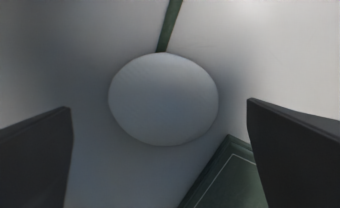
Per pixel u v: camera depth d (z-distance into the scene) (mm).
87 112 136
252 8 130
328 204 56
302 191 65
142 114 135
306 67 147
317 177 59
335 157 53
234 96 147
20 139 54
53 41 120
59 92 130
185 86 131
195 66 127
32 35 117
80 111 135
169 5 117
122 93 127
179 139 147
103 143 145
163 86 129
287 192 73
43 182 63
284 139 73
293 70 147
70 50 123
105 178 154
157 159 155
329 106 160
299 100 155
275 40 138
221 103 147
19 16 113
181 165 159
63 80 128
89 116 137
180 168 160
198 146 156
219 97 146
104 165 150
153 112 135
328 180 55
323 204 57
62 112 77
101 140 144
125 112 132
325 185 56
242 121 154
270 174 83
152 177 159
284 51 141
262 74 145
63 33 119
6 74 121
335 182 53
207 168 156
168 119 139
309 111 159
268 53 140
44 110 132
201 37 131
